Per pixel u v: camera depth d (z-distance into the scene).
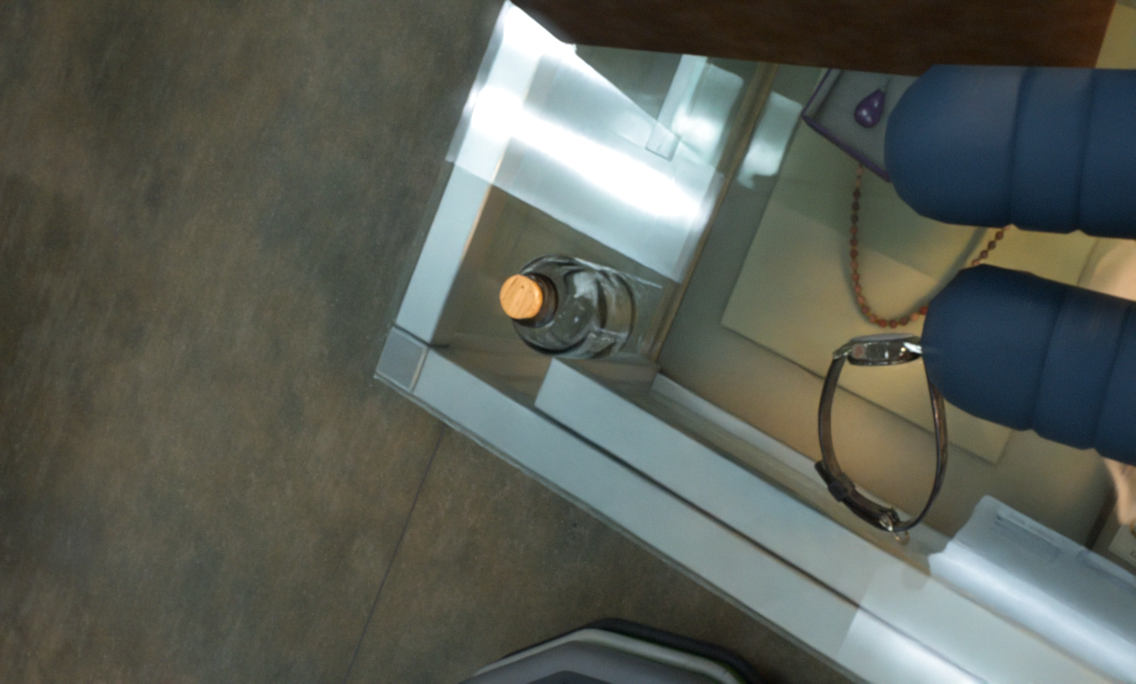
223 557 1.769
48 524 1.909
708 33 0.472
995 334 0.104
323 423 1.704
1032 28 0.386
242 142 1.774
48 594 1.906
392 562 1.653
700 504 0.520
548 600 1.557
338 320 1.698
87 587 1.874
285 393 1.732
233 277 1.774
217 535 1.775
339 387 1.695
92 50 1.896
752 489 0.511
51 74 1.930
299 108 1.734
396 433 1.655
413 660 1.636
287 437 1.728
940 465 0.450
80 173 1.900
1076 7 0.358
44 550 1.912
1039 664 0.464
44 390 1.920
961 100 0.102
